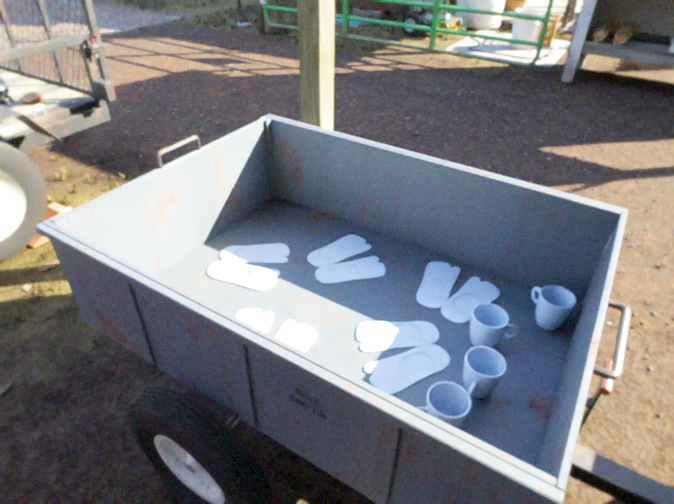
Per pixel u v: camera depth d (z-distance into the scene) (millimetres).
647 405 1454
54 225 1019
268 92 3792
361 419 740
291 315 1233
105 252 945
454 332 1196
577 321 1185
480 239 1354
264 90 3832
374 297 1296
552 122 3397
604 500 1216
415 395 1040
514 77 4264
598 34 3871
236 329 784
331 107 1736
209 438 926
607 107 3658
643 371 1561
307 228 1561
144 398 1013
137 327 1022
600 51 3922
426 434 639
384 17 6446
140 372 1524
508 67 4525
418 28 4469
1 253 1926
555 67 4567
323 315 1235
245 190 1571
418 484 748
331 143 1464
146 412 984
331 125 1778
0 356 1566
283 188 1679
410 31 5474
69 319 1710
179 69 4276
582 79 4254
